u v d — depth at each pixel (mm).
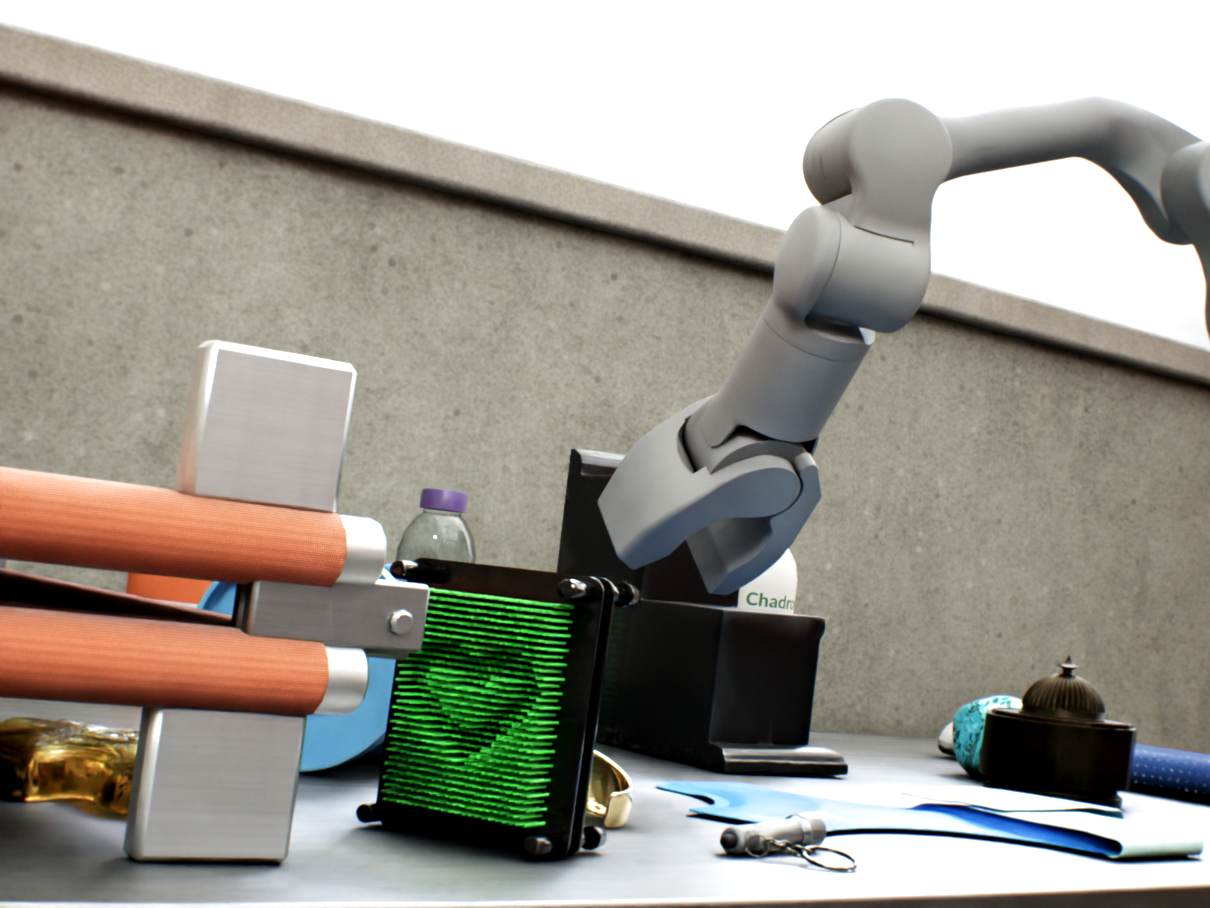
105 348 1282
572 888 661
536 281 1498
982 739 1302
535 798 733
